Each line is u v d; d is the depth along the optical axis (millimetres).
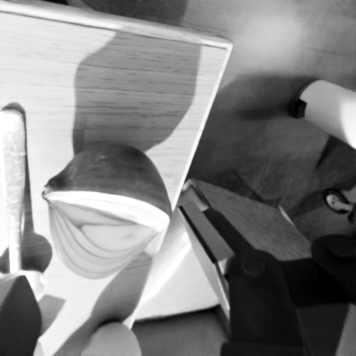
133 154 134
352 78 1535
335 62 1406
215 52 165
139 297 278
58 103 142
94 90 146
